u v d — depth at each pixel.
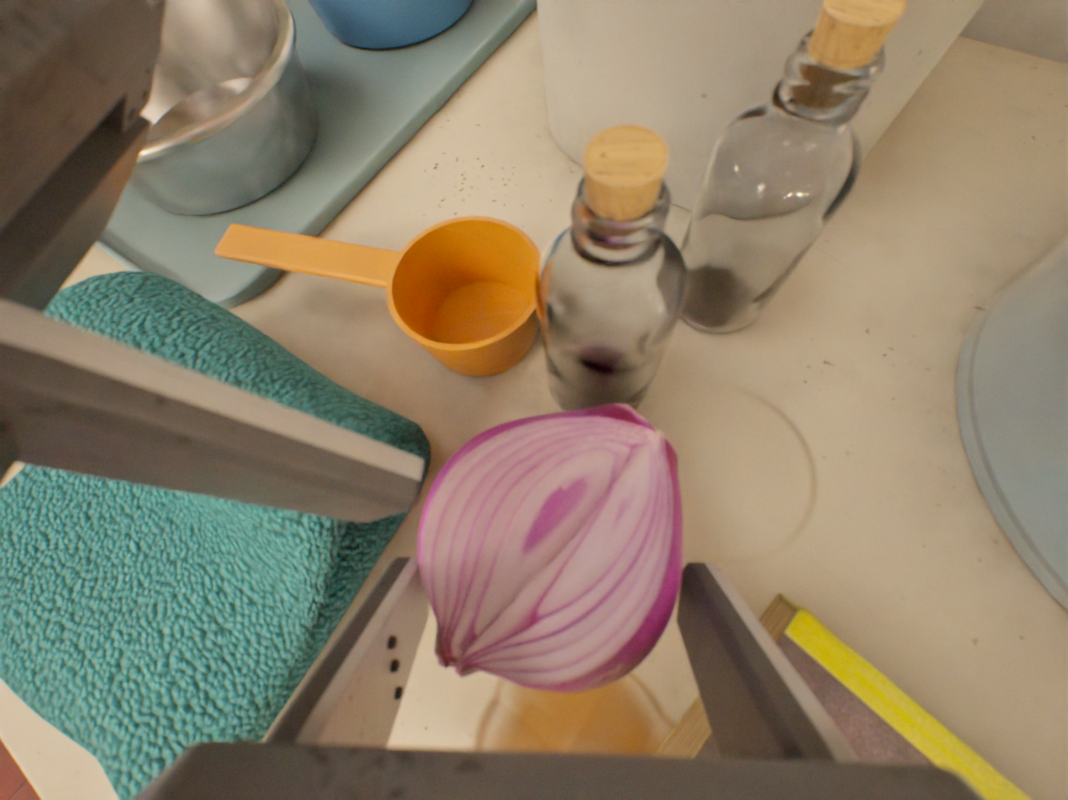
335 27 0.247
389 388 0.177
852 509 0.146
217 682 0.122
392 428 0.133
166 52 0.230
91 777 0.137
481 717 0.134
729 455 0.156
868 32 0.084
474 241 0.170
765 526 0.147
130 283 0.147
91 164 0.073
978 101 0.205
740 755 0.077
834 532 0.144
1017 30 0.225
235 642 0.126
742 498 0.150
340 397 0.135
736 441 0.158
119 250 0.213
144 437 0.051
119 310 0.137
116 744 0.117
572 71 0.172
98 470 0.063
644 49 0.147
